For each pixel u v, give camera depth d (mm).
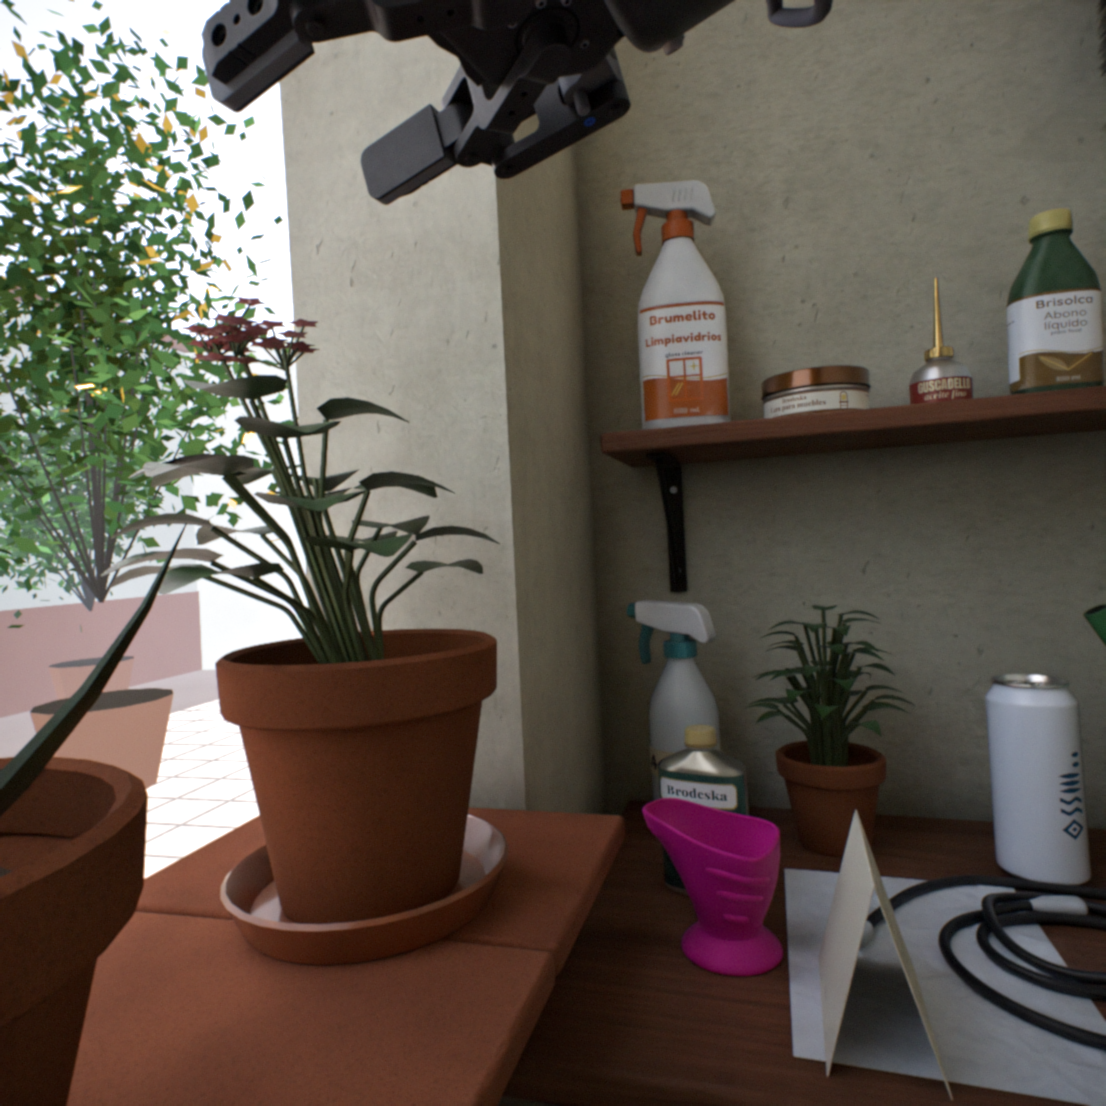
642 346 795
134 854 214
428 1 219
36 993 175
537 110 298
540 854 533
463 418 643
